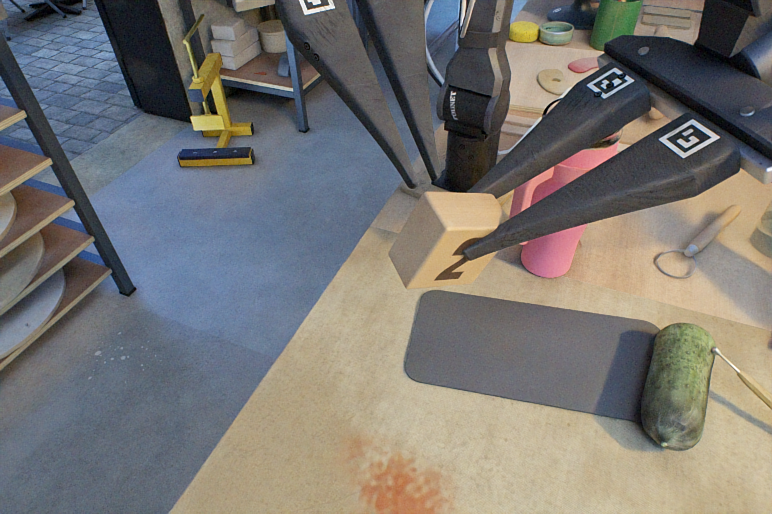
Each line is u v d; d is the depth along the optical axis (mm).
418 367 551
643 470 469
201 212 2035
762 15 223
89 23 3648
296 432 504
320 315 612
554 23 1212
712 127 248
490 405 520
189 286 1742
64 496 1241
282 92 2360
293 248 1868
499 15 611
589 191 256
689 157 238
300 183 2162
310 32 286
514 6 3684
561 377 538
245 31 2477
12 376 1494
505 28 632
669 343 514
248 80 2396
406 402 525
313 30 286
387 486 463
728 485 458
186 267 1809
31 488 1256
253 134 2465
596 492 456
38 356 1544
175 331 1601
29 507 1224
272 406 525
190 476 1269
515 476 468
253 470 478
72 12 3773
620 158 257
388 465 478
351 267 670
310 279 1752
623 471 469
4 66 1177
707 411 510
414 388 537
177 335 1589
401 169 290
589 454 481
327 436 500
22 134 2518
